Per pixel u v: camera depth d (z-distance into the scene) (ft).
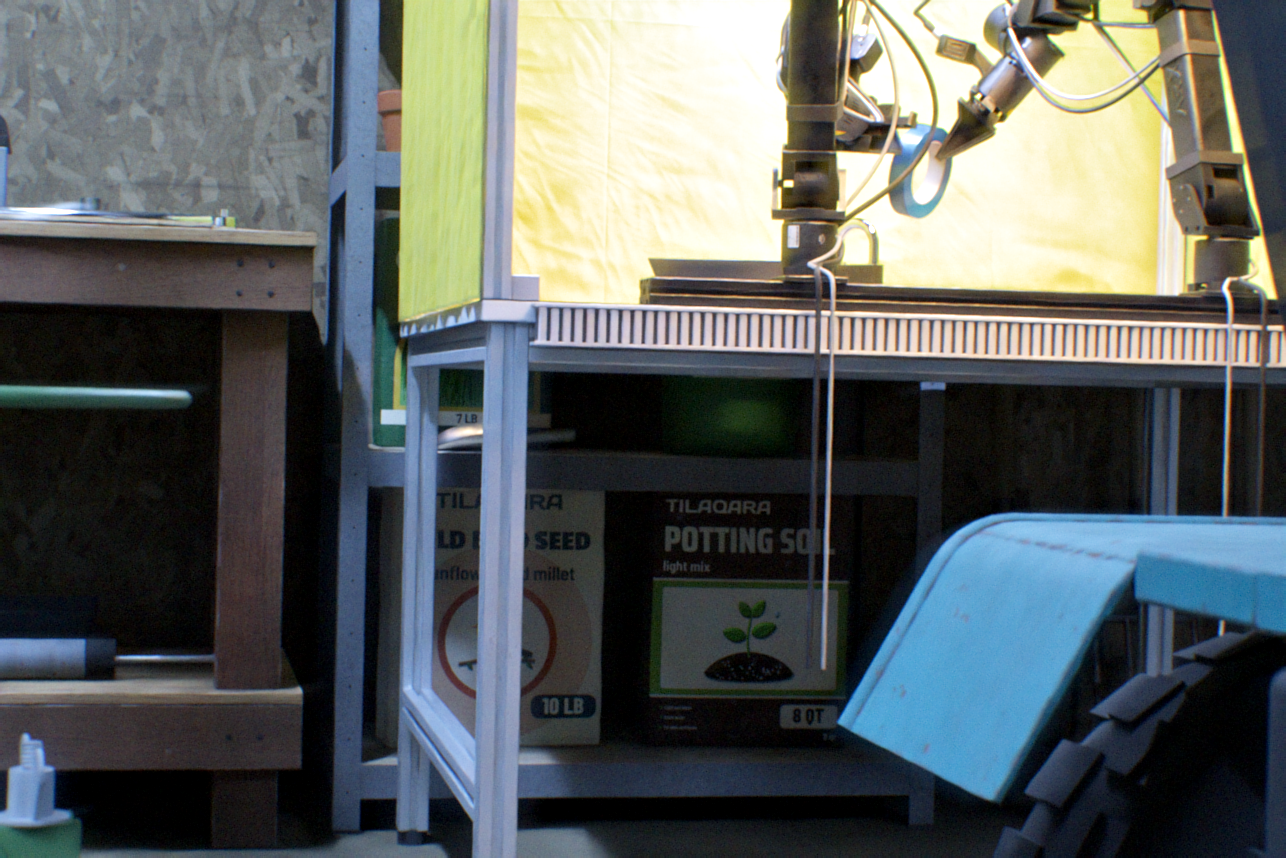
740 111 11.338
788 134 8.404
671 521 12.008
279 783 12.549
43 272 10.422
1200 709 4.851
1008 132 11.595
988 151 11.585
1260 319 8.678
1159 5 8.956
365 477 11.157
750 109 11.351
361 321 11.142
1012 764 4.276
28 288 10.410
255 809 10.759
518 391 8.155
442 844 10.970
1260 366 8.434
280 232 10.577
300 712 10.666
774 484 11.543
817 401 8.127
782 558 12.054
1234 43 4.262
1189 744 4.735
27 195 12.400
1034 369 8.508
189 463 12.581
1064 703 12.767
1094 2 9.578
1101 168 11.711
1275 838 3.765
